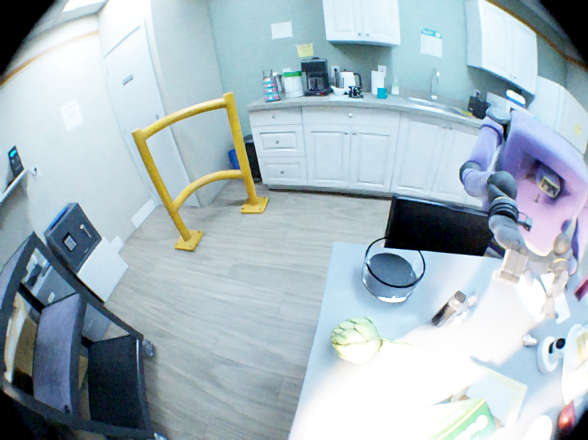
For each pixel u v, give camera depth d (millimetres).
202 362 1021
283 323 1185
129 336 932
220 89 1914
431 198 1800
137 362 813
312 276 1404
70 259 986
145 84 1185
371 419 278
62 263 1074
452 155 1359
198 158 1857
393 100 1348
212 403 844
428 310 420
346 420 285
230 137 2329
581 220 222
